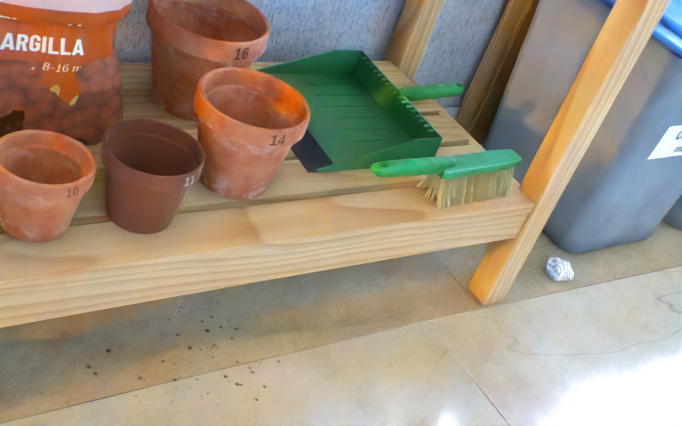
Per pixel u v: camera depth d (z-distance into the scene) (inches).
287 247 44.98
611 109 61.83
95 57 42.69
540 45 65.95
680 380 59.53
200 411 45.54
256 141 42.93
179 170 42.81
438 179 52.34
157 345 48.04
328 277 56.60
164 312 50.03
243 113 47.49
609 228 67.22
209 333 49.81
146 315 49.47
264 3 57.16
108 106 44.03
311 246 46.15
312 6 59.29
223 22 51.83
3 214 38.72
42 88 42.09
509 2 67.59
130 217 40.97
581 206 65.07
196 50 46.70
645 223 69.89
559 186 54.64
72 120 43.57
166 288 42.45
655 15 48.59
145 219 41.05
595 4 61.71
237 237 43.60
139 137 42.37
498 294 59.27
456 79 70.61
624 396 56.54
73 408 43.53
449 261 61.89
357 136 54.22
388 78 61.83
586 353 58.67
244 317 51.59
